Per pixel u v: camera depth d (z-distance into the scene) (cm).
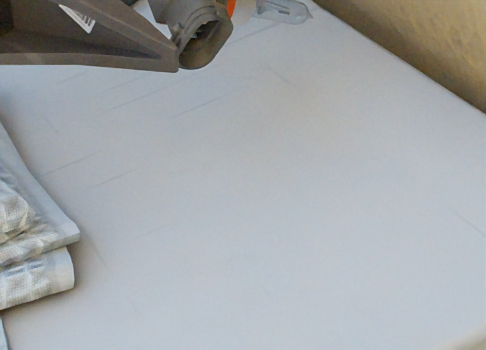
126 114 51.1
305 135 46.9
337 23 54.0
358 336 37.0
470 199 41.5
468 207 41.1
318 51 52.2
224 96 50.7
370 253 40.2
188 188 45.5
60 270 41.2
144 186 46.2
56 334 40.0
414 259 39.5
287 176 44.9
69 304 41.1
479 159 43.3
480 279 38.0
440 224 40.7
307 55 52.1
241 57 53.2
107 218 45.0
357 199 42.8
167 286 40.9
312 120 47.7
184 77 52.7
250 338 37.9
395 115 46.8
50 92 54.1
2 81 55.9
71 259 43.3
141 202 45.4
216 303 39.6
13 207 42.3
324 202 43.0
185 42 41.0
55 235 42.6
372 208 42.2
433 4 49.9
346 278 39.4
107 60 42.7
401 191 42.7
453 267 38.7
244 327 38.4
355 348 36.6
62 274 41.2
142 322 39.6
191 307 39.7
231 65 52.8
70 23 43.6
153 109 50.9
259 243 41.8
